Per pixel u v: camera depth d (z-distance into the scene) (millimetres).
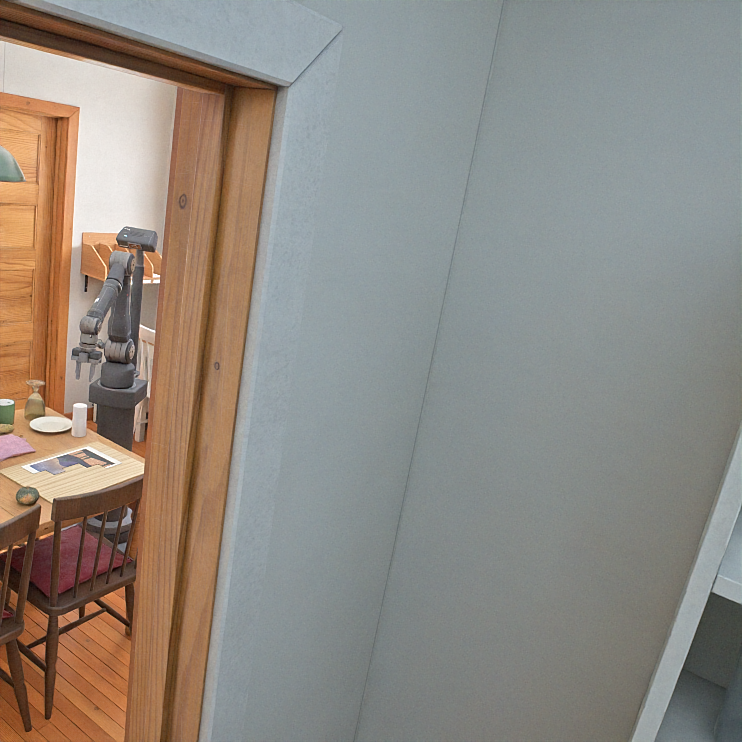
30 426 2799
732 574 584
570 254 932
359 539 1029
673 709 841
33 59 3718
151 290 4920
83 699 2406
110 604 2932
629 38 851
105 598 2964
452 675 1139
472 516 1075
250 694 883
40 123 3945
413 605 1162
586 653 1003
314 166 656
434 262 972
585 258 922
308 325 753
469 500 1073
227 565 732
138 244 3082
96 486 2407
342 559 999
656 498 916
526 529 1027
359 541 1031
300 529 869
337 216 740
